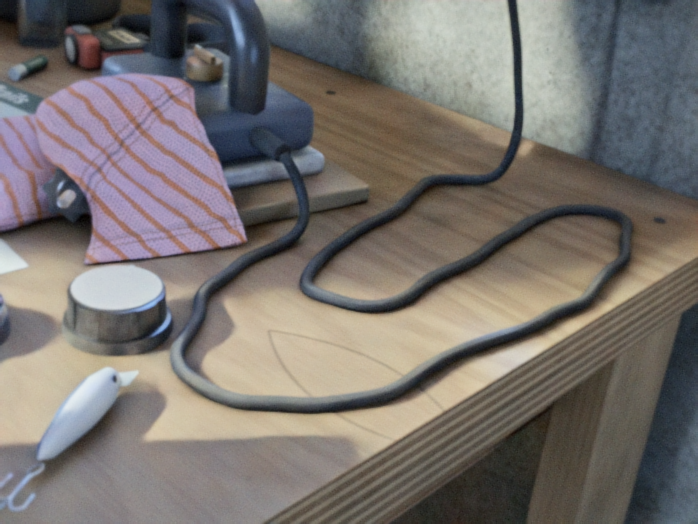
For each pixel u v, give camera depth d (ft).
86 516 1.104
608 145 2.296
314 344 1.475
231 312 1.537
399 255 1.772
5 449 1.194
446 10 2.517
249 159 1.896
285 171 1.920
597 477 2.147
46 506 1.113
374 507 1.306
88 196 1.702
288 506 1.151
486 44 2.459
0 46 2.707
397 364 1.447
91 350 1.392
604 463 2.146
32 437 1.219
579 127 2.337
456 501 2.997
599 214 2.018
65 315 1.441
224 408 1.310
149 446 1.225
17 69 2.438
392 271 1.713
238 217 1.758
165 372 1.373
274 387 1.365
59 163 1.726
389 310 1.589
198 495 1.153
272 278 1.649
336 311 1.570
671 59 2.130
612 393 2.017
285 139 1.907
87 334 1.393
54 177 1.738
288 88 2.607
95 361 1.381
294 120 1.903
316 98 2.552
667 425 2.392
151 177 1.782
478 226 1.919
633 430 2.210
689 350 2.293
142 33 2.903
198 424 1.274
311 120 1.930
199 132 1.778
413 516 3.159
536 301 1.663
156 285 1.448
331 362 1.435
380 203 1.976
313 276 1.644
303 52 2.930
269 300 1.582
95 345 1.388
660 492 2.460
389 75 2.715
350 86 2.676
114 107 1.789
